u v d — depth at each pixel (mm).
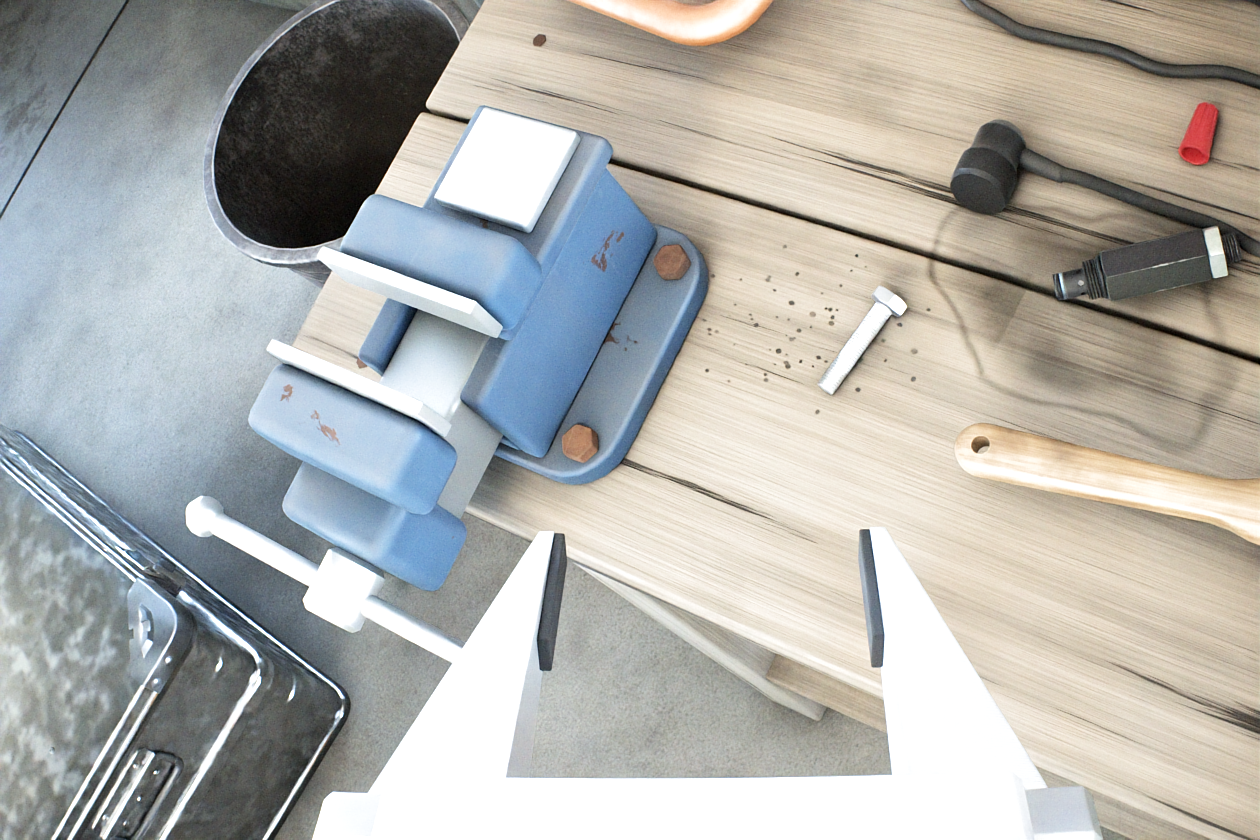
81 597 1613
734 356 815
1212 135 744
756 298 823
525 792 186
